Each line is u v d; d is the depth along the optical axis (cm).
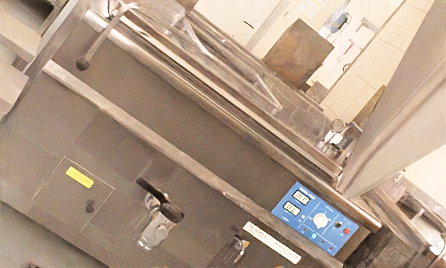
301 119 348.9
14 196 266.7
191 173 273.6
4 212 293.2
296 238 286.2
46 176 265.5
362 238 292.5
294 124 303.8
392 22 467.0
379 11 759.1
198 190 276.1
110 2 272.4
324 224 285.3
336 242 291.2
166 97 263.2
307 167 278.0
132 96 261.3
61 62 254.0
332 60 768.5
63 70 254.4
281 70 382.2
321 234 289.2
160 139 266.9
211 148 271.6
